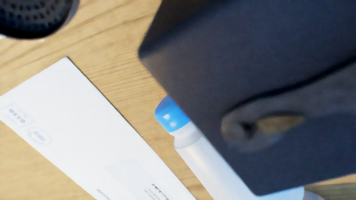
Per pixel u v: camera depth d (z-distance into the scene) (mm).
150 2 175
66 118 249
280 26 69
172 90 85
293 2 65
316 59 73
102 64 209
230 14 69
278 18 68
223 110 87
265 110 81
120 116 238
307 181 102
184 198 300
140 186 298
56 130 261
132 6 178
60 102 238
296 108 79
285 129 82
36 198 348
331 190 259
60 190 328
